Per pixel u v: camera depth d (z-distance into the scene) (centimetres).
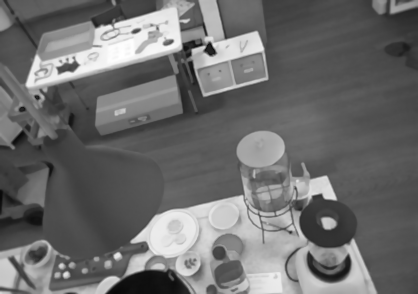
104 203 65.8
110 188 66.3
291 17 404.3
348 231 99.4
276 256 139.1
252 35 342.7
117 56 292.0
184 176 296.1
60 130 63.6
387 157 264.0
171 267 146.2
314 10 402.2
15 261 144.8
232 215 153.6
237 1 336.7
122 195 67.3
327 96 315.9
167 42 286.7
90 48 307.8
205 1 327.4
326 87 323.1
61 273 154.2
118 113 346.6
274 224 147.7
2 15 542.6
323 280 116.2
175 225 156.8
